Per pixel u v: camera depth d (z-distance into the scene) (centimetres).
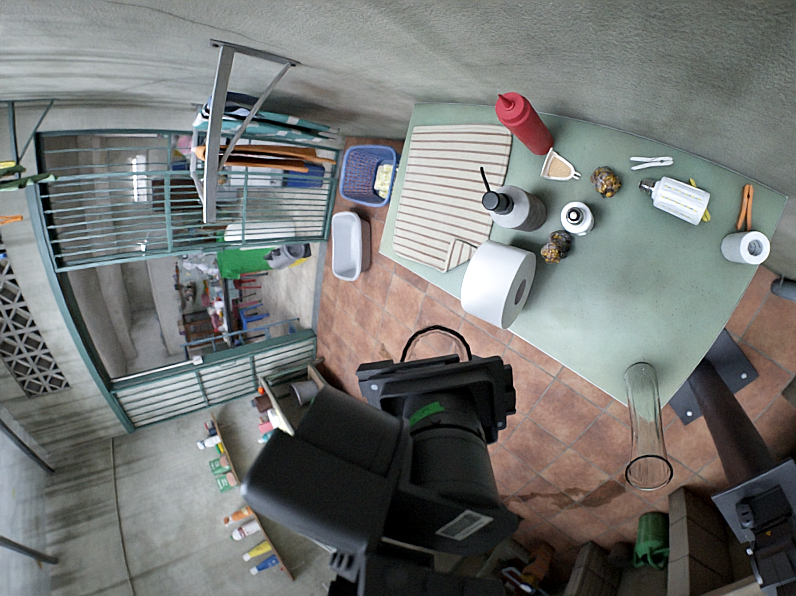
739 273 20.2
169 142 111.8
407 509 8.8
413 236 66.8
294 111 104.0
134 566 74.4
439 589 5.4
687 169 23.6
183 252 143.9
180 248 147.9
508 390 20.2
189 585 82.5
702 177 22.1
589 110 30.9
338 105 82.3
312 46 34.0
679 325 28.2
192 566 94.2
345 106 82.5
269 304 395.6
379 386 19.3
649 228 30.2
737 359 48.8
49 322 86.9
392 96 60.5
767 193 15.0
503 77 32.6
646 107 21.3
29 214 62.3
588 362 40.9
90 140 236.6
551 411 111.7
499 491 138.7
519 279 39.8
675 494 61.3
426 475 10.0
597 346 39.4
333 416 10.4
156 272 419.2
